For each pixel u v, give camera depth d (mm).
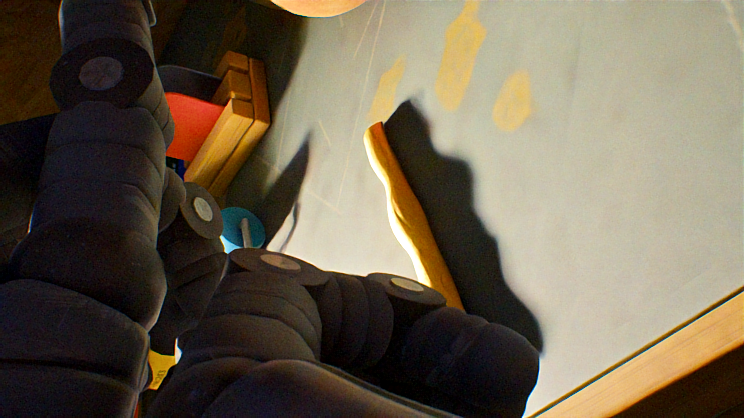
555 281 246
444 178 310
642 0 240
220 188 521
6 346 93
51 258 104
